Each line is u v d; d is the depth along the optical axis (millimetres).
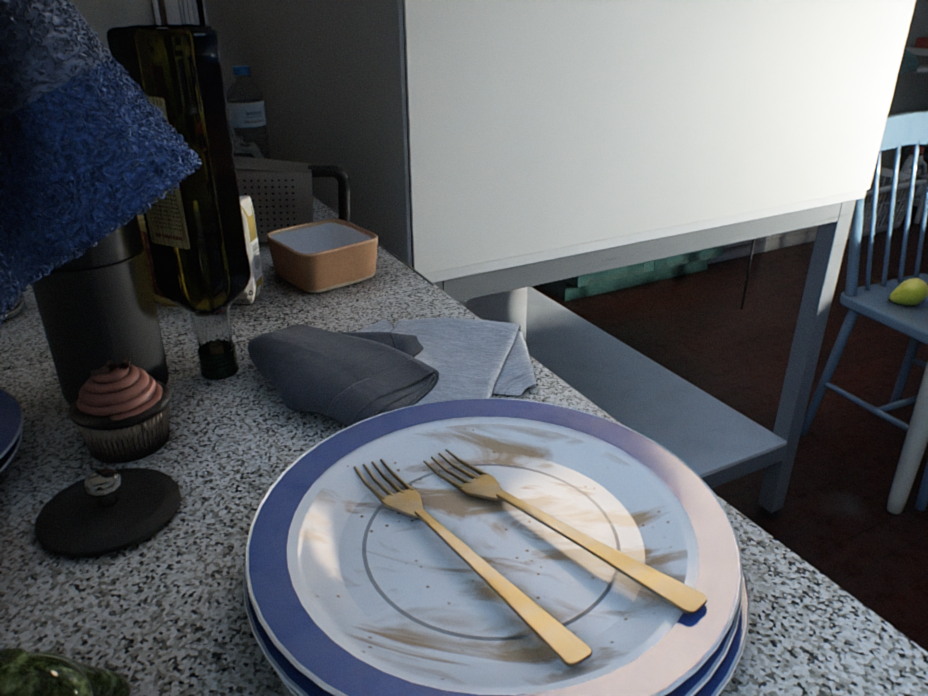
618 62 1094
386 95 1007
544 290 3217
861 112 1395
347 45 1093
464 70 984
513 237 1128
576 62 1061
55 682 300
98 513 454
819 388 2120
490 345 660
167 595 407
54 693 297
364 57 1046
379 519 426
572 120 1096
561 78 1059
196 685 355
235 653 372
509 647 345
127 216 380
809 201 1434
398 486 454
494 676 325
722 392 2428
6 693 291
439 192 1038
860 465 2065
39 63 337
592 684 313
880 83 1388
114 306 537
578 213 1170
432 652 342
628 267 3092
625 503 437
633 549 404
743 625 359
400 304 766
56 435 549
